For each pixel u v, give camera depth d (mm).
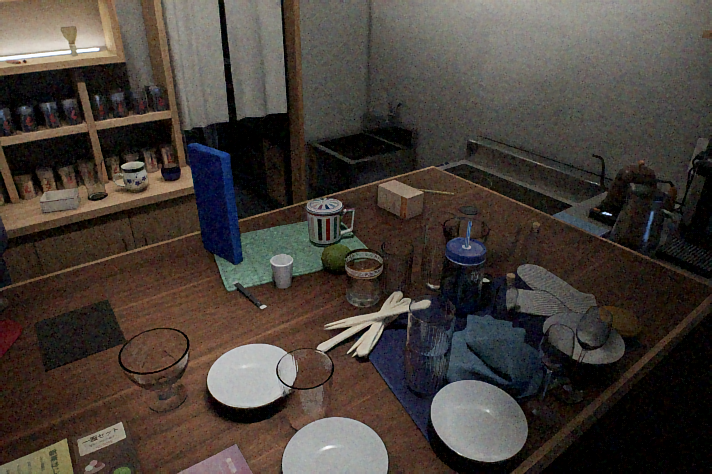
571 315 869
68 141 2088
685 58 1473
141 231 2009
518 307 924
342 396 738
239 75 2375
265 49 2397
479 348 792
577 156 1883
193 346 831
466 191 1446
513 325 888
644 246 1220
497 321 880
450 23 2203
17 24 1760
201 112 2291
